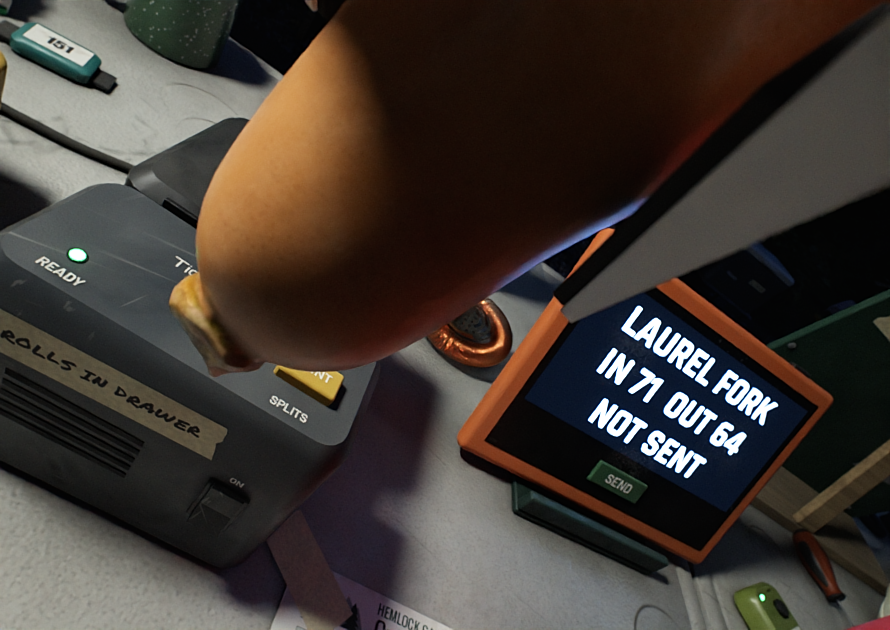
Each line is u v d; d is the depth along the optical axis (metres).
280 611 0.242
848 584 0.646
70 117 0.363
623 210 0.060
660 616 0.400
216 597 0.231
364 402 0.215
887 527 0.884
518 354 0.360
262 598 0.242
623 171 0.053
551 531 0.388
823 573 0.581
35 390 0.184
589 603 0.364
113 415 0.186
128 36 0.468
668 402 0.391
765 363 0.399
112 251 0.184
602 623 0.360
